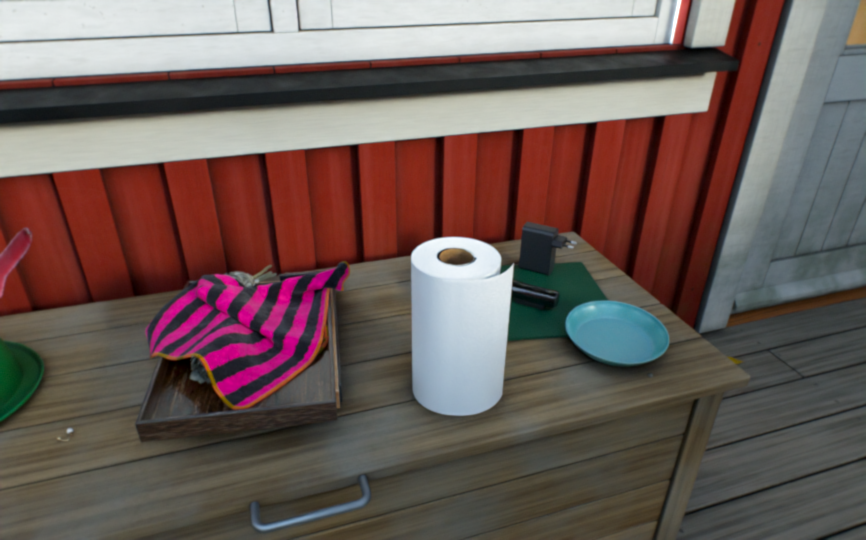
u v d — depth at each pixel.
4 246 0.999
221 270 1.141
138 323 0.928
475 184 1.250
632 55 1.203
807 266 1.756
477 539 0.854
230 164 1.073
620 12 1.207
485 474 0.789
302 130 1.062
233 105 0.956
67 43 0.932
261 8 1.002
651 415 0.841
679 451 0.910
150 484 0.657
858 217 1.738
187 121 0.995
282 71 1.025
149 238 1.091
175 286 1.151
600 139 1.268
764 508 1.182
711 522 1.154
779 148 1.434
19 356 0.848
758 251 1.656
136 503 0.635
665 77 1.244
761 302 1.733
